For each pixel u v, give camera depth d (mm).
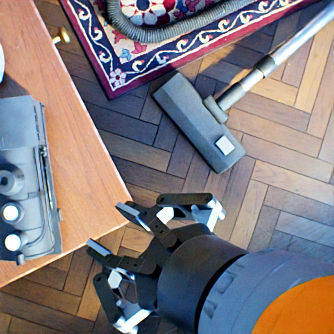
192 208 442
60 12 1299
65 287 1321
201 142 1304
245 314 302
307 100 1355
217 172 1319
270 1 1334
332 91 1360
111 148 1320
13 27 721
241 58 1339
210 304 333
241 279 322
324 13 1304
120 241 1329
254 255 340
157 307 392
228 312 312
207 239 389
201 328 330
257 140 1348
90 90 1311
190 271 365
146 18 1310
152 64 1315
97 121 1315
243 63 1339
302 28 1305
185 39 1320
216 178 1343
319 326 260
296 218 1363
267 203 1355
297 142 1357
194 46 1322
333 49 1357
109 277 450
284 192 1358
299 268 310
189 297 356
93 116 1314
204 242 385
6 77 723
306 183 1362
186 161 1336
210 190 1343
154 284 411
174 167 1334
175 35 1291
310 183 1363
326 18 1305
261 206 1356
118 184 740
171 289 371
